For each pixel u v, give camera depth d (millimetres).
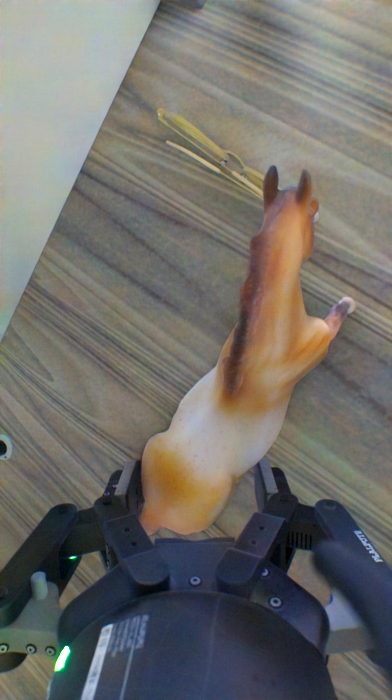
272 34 302
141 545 153
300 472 310
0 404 419
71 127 336
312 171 297
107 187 360
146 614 99
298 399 308
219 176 323
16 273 379
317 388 303
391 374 284
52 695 95
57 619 137
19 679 429
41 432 401
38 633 133
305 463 309
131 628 97
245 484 327
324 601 308
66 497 393
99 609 133
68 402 387
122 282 359
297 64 297
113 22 311
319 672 100
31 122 306
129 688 82
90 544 185
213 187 325
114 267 362
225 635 94
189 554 157
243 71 312
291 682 89
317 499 307
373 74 279
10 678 434
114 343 365
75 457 387
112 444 371
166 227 341
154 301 349
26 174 328
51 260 386
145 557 143
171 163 337
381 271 283
